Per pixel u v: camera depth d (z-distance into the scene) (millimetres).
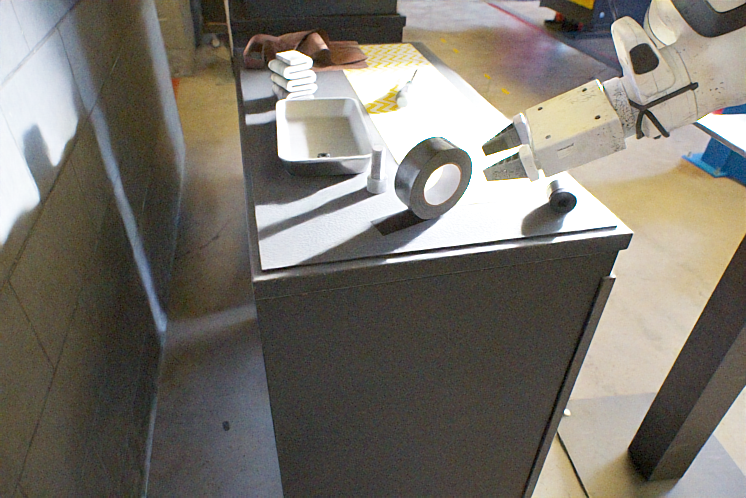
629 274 2139
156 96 2219
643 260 2219
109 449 1116
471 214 717
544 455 1004
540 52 4677
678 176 2840
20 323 796
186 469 1404
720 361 1125
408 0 6267
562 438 1499
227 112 3373
